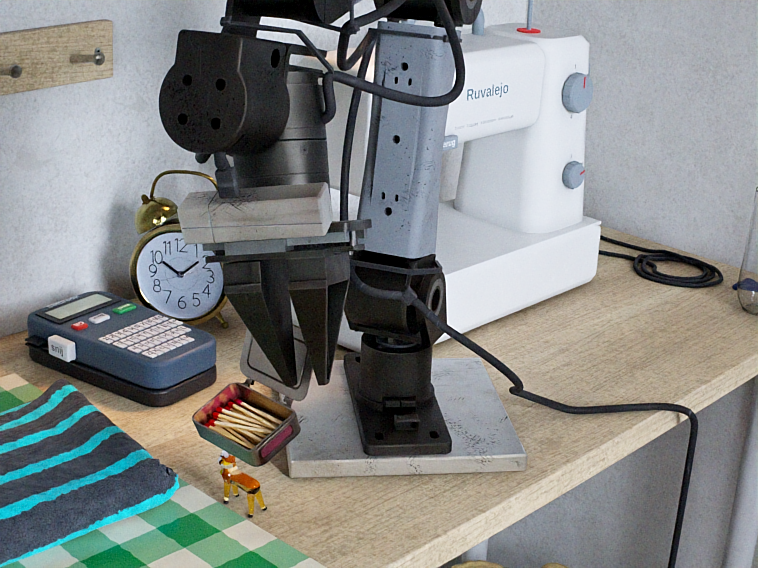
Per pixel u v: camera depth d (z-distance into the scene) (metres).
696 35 1.595
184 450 1.069
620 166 1.727
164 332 1.190
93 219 1.329
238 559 0.913
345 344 1.271
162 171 1.381
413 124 1.024
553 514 1.958
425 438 1.053
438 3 0.932
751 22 1.534
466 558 1.946
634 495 1.835
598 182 1.759
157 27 1.322
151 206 1.270
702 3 1.577
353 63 0.950
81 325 1.189
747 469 1.545
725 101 1.587
